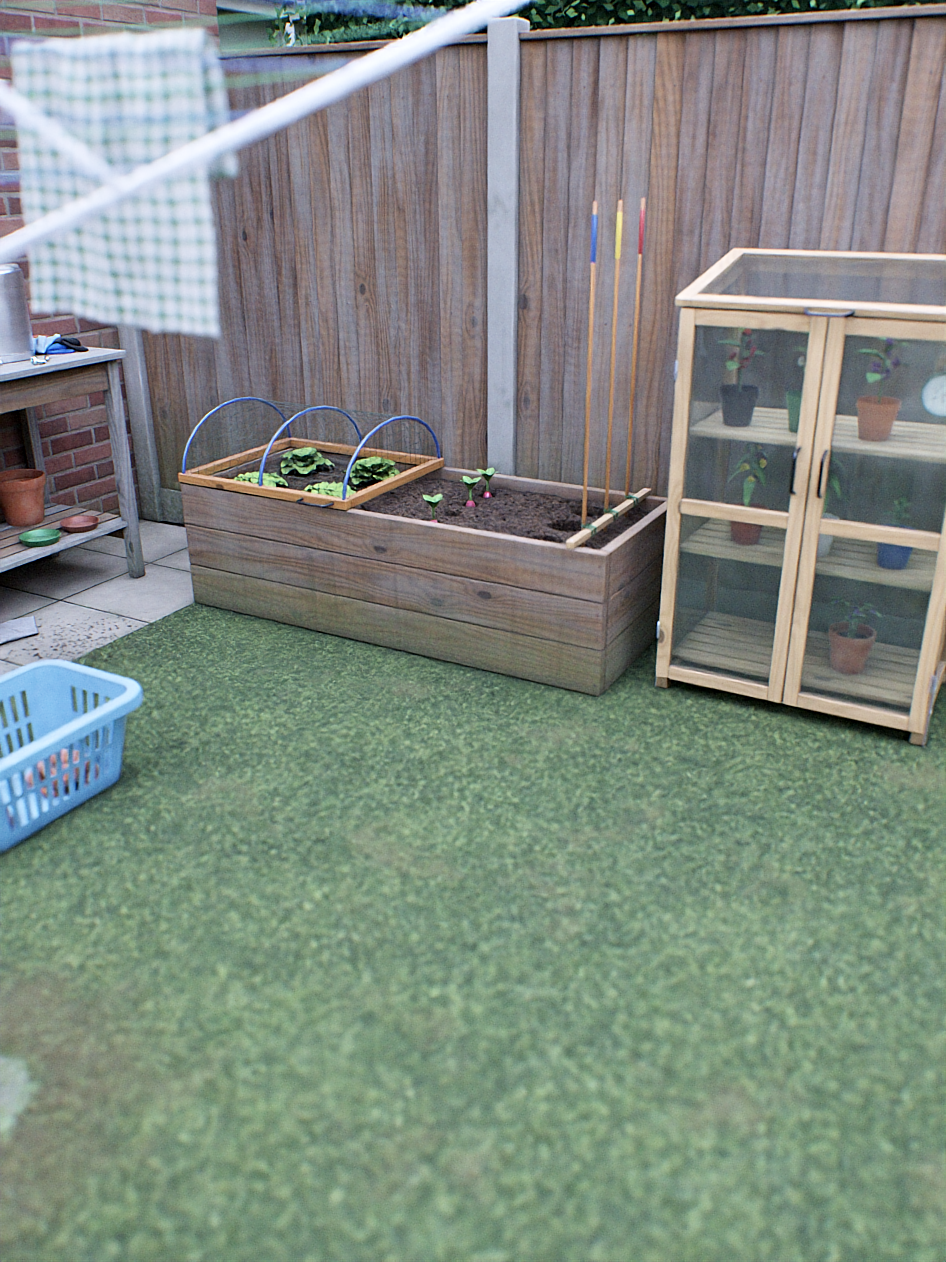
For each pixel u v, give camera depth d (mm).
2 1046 1935
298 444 4132
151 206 1723
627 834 2538
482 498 3648
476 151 3495
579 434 3671
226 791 2718
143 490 4737
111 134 1733
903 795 2689
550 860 2445
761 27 2971
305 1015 2003
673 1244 1576
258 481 3720
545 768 2816
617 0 3507
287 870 2414
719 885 2358
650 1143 1739
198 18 4548
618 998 2040
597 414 3610
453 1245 1576
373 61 1388
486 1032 1962
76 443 4407
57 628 3677
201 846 2500
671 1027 1971
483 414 3827
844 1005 2021
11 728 2768
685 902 2304
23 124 1808
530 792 2709
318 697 3195
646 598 3394
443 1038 1949
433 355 3837
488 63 3337
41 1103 1817
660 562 3450
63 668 2819
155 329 1803
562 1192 1656
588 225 3403
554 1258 1557
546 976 2096
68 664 2828
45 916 2269
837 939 2193
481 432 3855
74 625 3700
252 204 3986
